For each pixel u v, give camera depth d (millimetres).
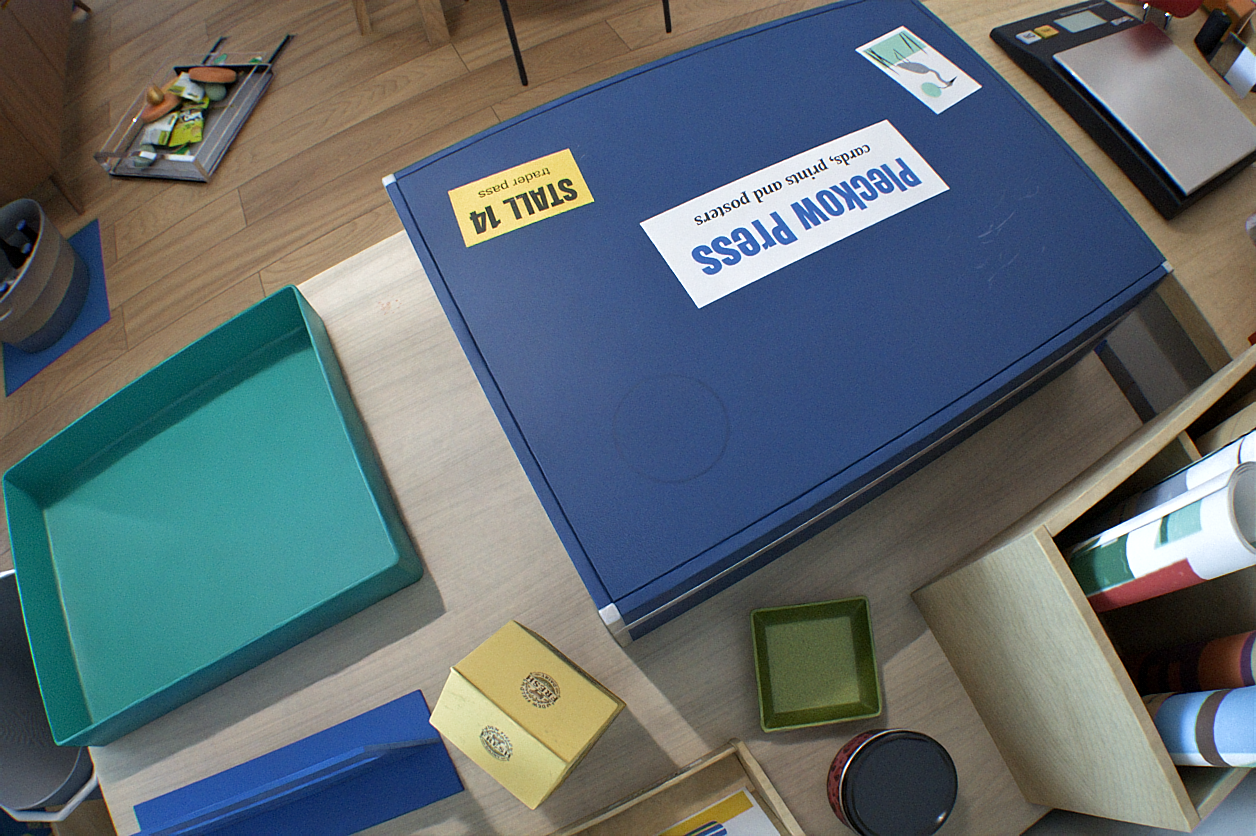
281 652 507
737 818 428
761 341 414
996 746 476
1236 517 254
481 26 1859
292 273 1580
